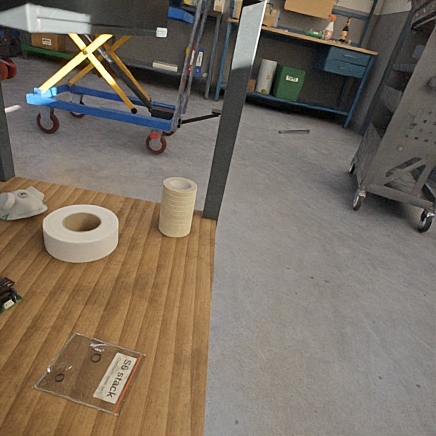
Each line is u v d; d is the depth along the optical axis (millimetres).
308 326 912
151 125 1755
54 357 466
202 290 649
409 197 1613
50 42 3687
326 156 2589
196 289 648
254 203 1552
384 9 3656
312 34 3466
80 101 2130
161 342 524
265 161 2161
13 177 894
